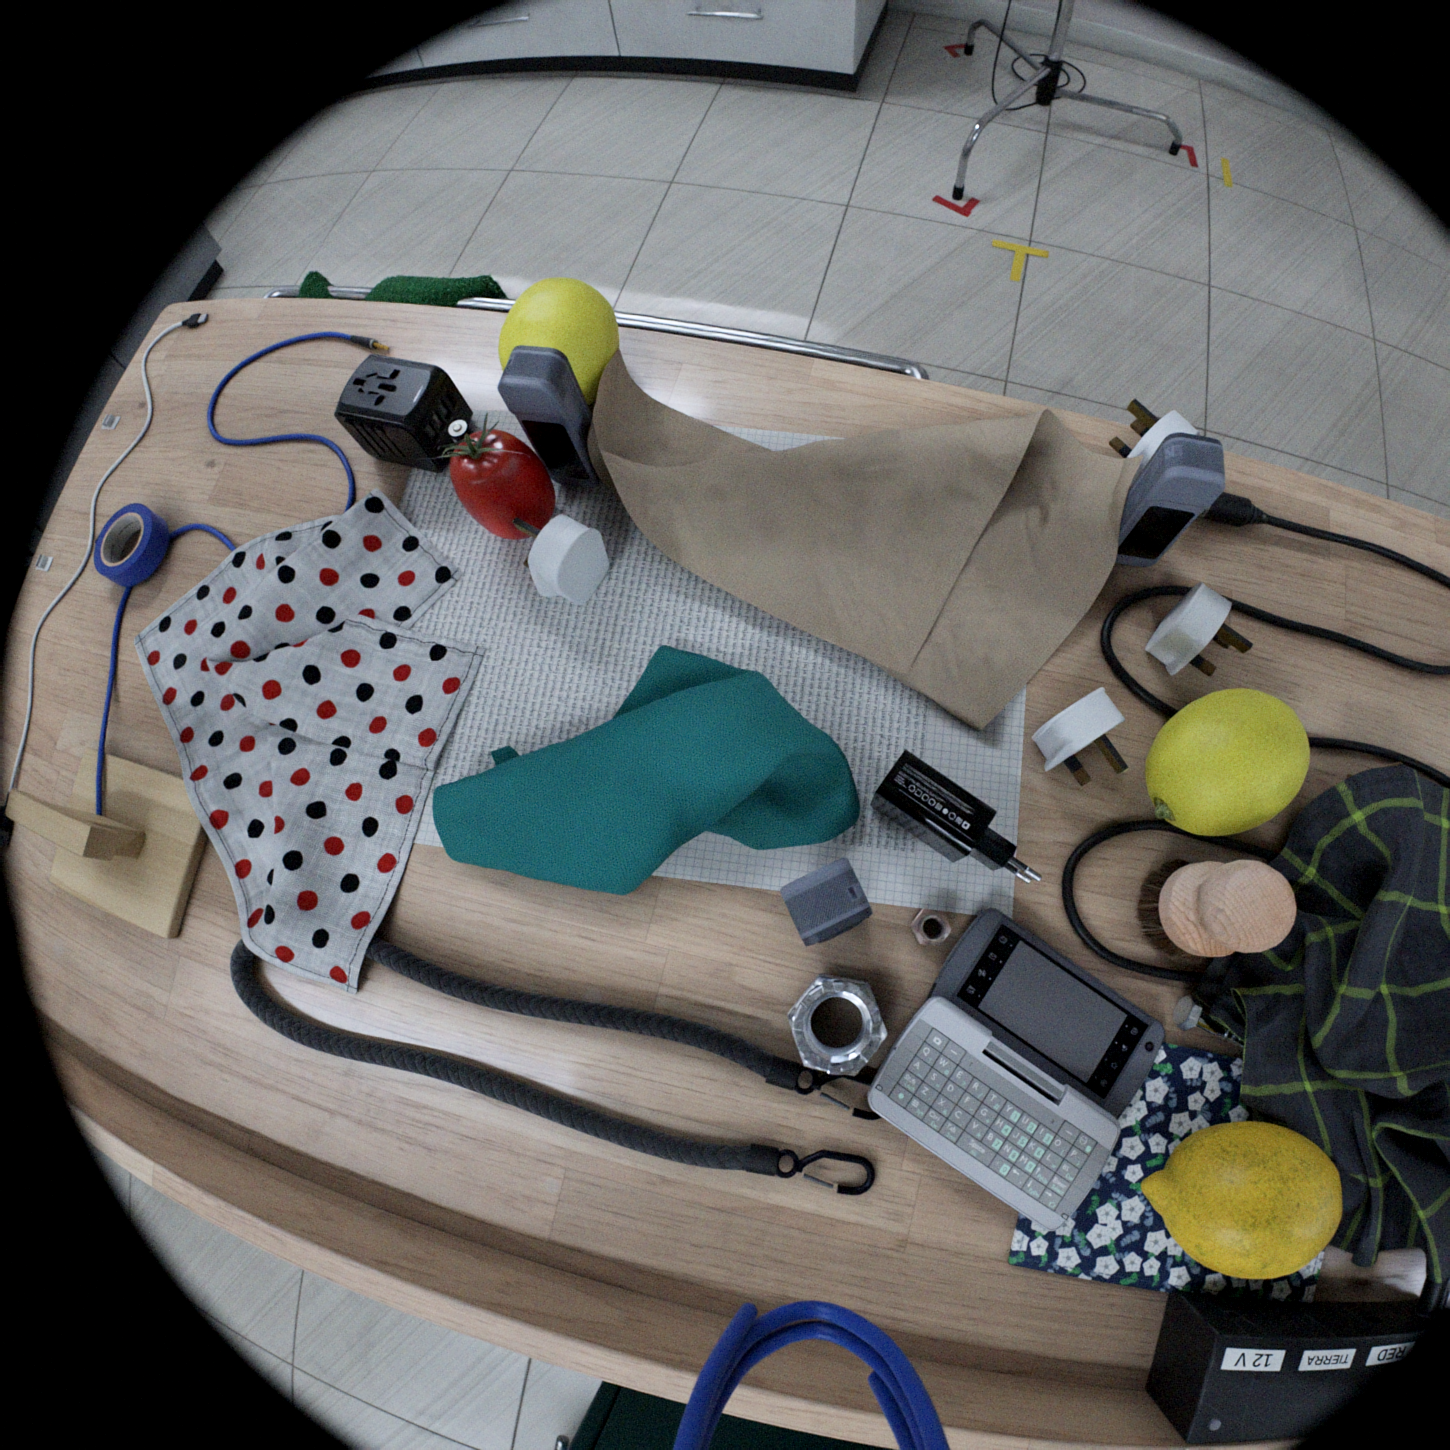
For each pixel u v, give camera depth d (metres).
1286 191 1.683
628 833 0.375
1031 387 1.510
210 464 0.466
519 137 1.702
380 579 0.441
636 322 0.540
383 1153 0.368
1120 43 1.774
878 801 0.382
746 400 0.473
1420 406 1.524
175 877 0.390
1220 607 0.387
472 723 0.422
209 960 0.389
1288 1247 0.292
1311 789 0.415
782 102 1.724
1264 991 0.365
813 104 1.722
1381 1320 0.318
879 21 1.764
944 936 0.387
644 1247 0.360
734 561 0.433
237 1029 0.381
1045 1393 0.329
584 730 0.421
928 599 0.436
